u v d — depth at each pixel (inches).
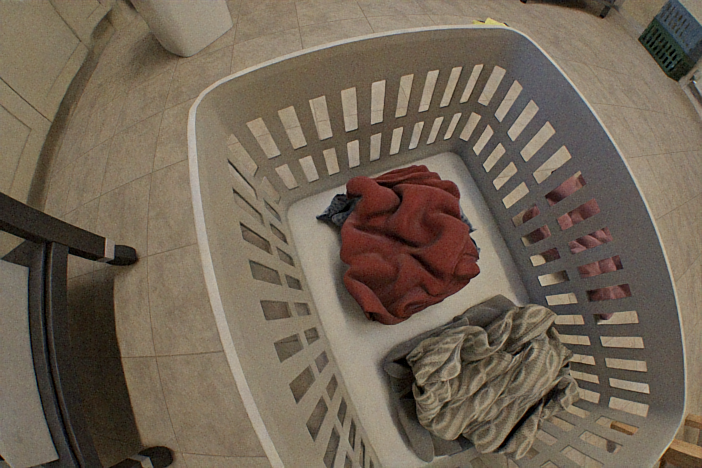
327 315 15.69
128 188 18.51
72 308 15.32
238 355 5.43
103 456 11.34
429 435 11.43
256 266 16.64
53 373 6.63
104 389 13.53
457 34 8.90
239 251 7.88
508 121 12.69
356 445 10.64
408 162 18.47
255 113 9.67
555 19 27.32
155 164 19.08
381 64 9.59
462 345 10.86
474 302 15.80
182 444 12.89
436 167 18.41
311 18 24.37
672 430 3.81
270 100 9.38
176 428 13.25
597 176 8.45
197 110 7.50
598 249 9.41
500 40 9.51
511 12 26.39
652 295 6.57
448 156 18.68
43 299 7.53
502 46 9.85
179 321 15.53
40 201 17.60
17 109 10.78
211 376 14.56
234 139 19.45
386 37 8.38
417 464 12.86
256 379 5.63
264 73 8.12
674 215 17.66
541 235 15.47
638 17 31.42
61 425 5.51
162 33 19.70
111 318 15.33
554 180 11.08
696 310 14.21
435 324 15.47
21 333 5.93
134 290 16.04
